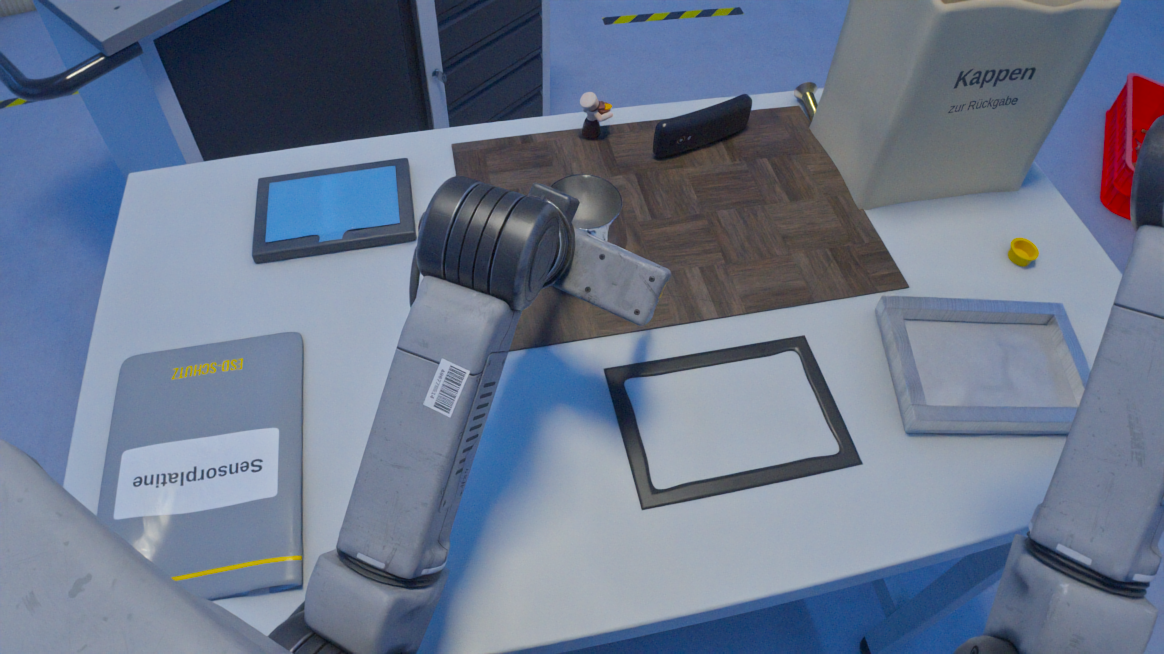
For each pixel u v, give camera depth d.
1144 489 0.329
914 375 0.672
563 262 0.544
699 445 0.655
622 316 0.551
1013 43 0.687
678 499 0.623
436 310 0.448
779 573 0.586
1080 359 0.684
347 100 1.408
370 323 0.730
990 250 0.802
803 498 0.625
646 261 0.557
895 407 0.679
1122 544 0.333
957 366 0.700
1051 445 0.654
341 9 1.280
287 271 0.769
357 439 0.654
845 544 0.600
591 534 0.605
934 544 0.599
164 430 0.640
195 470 0.622
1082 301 0.759
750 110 0.882
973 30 0.665
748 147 0.891
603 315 0.736
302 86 1.307
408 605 0.450
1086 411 0.357
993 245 0.806
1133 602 0.334
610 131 0.904
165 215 0.817
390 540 0.444
